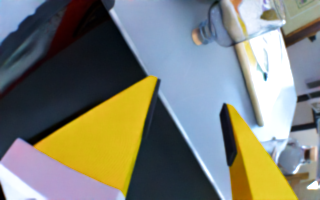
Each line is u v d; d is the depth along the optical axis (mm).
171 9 211
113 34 129
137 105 78
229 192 236
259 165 69
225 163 236
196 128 212
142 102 81
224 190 230
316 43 1074
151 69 186
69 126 58
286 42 846
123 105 75
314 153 196
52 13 103
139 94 85
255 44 288
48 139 50
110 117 67
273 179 64
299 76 1266
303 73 1233
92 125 61
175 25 212
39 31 99
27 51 93
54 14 105
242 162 70
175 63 205
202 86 225
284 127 373
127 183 57
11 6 113
